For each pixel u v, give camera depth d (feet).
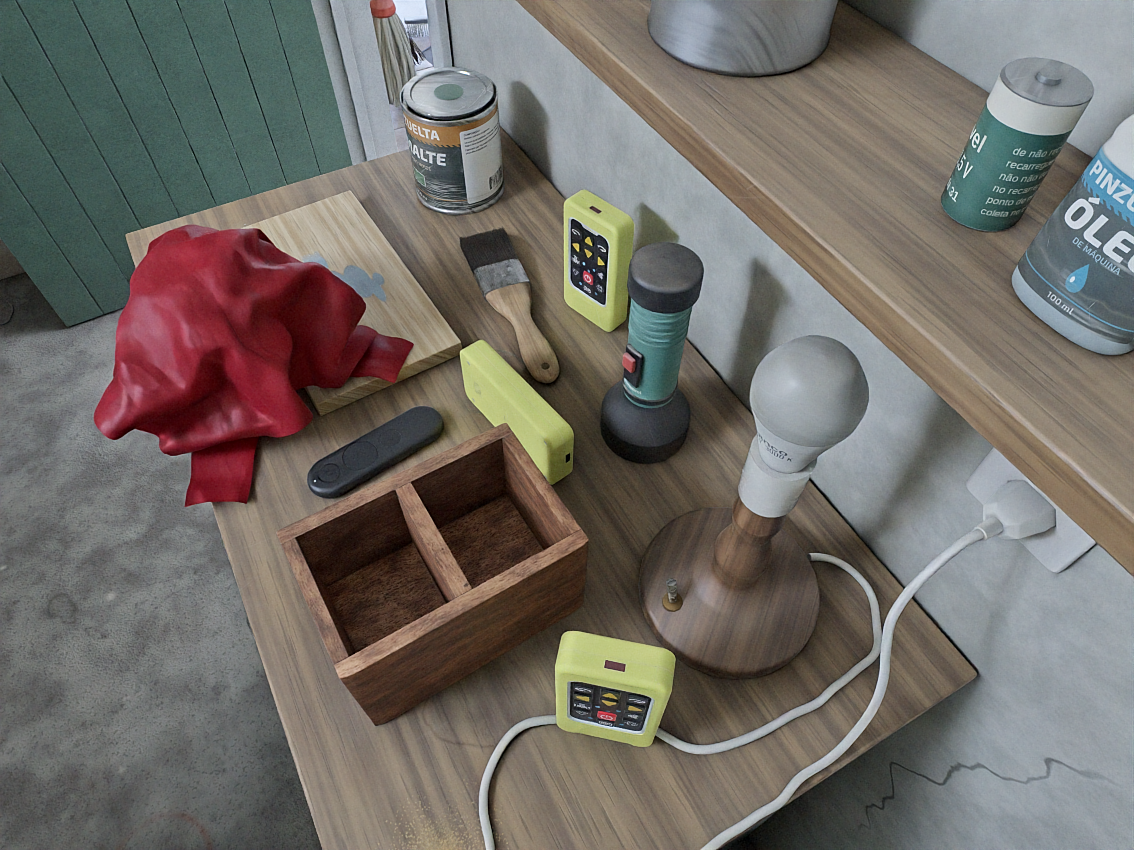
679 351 1.976
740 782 1.740
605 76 1.394
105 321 6.462
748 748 1.783
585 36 1.401
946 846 2.378
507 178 3.058
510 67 2.990
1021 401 0.892
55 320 6.467
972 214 1.056
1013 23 1.213
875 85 1.293
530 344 2.466
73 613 4.931
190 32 5.324
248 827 4.205
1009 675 1.817
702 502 2.175
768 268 2.028
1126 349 0.912
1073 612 1.571
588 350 2.516
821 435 1.268
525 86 2.935
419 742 1.788
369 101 6.515
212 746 4.454
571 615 1.974
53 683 4.665
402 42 6.633
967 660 1.933
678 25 1.292
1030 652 1.725
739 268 2.146
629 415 2.156
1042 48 1.189
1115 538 0.828
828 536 2.113
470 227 2.880
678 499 2.181
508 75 3.037
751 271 2.101
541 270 2.742
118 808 4.258
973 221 1.062
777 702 1.846
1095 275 0.875
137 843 4.157
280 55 5.743
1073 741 1.715
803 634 1.875
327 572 1.876
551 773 1.749
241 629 4.872
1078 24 1.130
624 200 2.589
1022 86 0.933
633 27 1.406
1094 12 1.105
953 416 1.652
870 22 1.421
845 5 1.460
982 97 1.273
